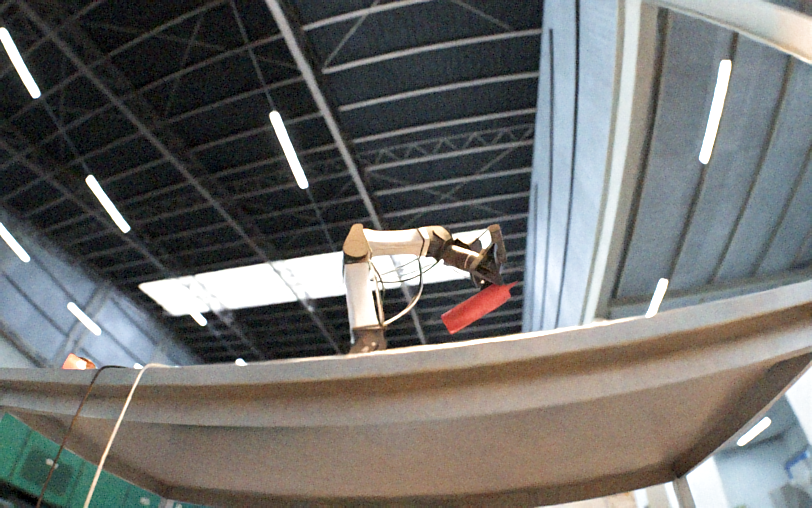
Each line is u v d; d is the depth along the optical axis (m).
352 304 0.792
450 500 1.055
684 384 0.452
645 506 8.802
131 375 0.585
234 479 0.982
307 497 1.085
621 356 0.482
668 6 2.838
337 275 16.357
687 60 4.168
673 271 6.795
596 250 6.611
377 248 0.957
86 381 0.593
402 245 0.978
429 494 1.008
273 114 5.766
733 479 7.359
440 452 0.731
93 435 0.837
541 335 0.498
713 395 0.609
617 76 4.436
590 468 0.883
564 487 1.009
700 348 0.468
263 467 0.856
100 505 2.811
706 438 0.779
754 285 6.660
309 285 16.910
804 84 4.026
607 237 6.045
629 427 0.683
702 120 4.755
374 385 0.524
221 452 0.793
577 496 0.979
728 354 0.448
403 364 0.510
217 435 0.708
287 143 6.163
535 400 0.479
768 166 5.102
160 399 0.593
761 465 7.308
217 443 0.747
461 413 0.489
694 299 7.578
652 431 0.715
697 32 3.877
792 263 6.570
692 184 5.524
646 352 0.478
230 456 0.810
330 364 0.533
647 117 4.811
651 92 4.558
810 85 4.019
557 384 0.488
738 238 6.287
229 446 0.754
